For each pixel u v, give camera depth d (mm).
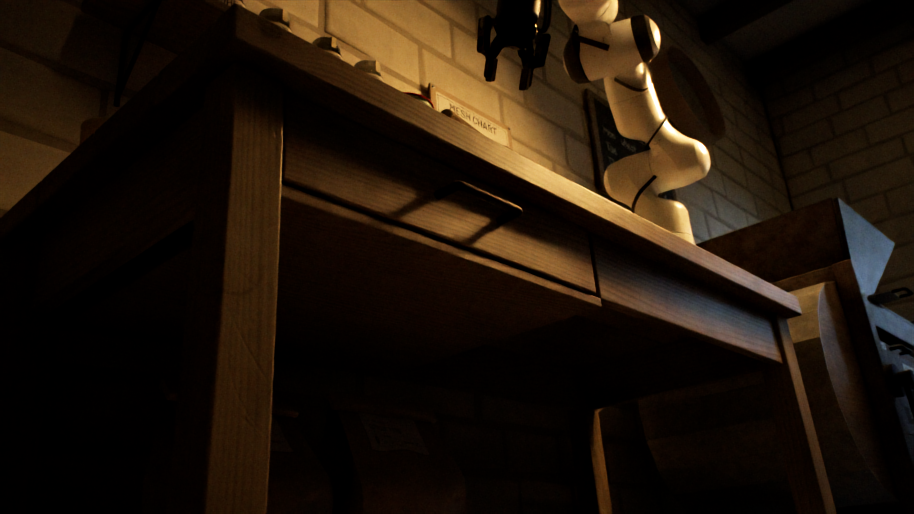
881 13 4006
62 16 1346
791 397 1638
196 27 1415
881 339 2644
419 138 940
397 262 961
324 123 854
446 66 2183
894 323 2341
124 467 1174
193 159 831
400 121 903
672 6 3863
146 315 1068
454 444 1706
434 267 985
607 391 1965
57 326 1083
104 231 951
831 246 2232
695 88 3633
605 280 1218
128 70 1347
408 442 1206
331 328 1183
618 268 1264
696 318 1421
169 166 869
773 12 4078
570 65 1739
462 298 1102
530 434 1921
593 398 1988
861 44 4221
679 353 1857
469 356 1734
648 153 1856
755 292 1580
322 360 1341
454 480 1188
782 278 2334
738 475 1897
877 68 4126
